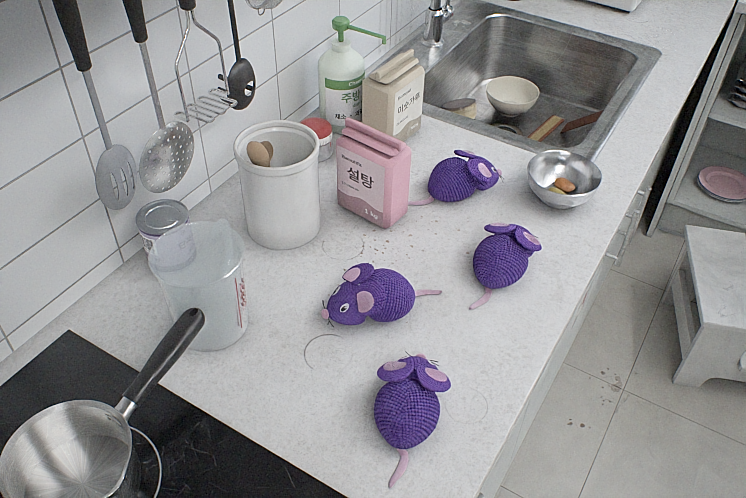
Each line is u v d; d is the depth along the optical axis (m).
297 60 1.248
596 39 1.606
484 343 0.952
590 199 1.183
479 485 0.801
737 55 2.282
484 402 0.883
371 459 0.822
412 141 1.295
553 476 1.749
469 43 1.633
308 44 1.259
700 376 1.918
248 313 0.982
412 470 0.813
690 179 2.379
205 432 0.836
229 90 1.011
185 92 1.025
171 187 0.976
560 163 1.200
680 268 2.069
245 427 0.849
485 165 1.157
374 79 1.177
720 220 2.249
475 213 1.150
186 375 0.903
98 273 1.010
